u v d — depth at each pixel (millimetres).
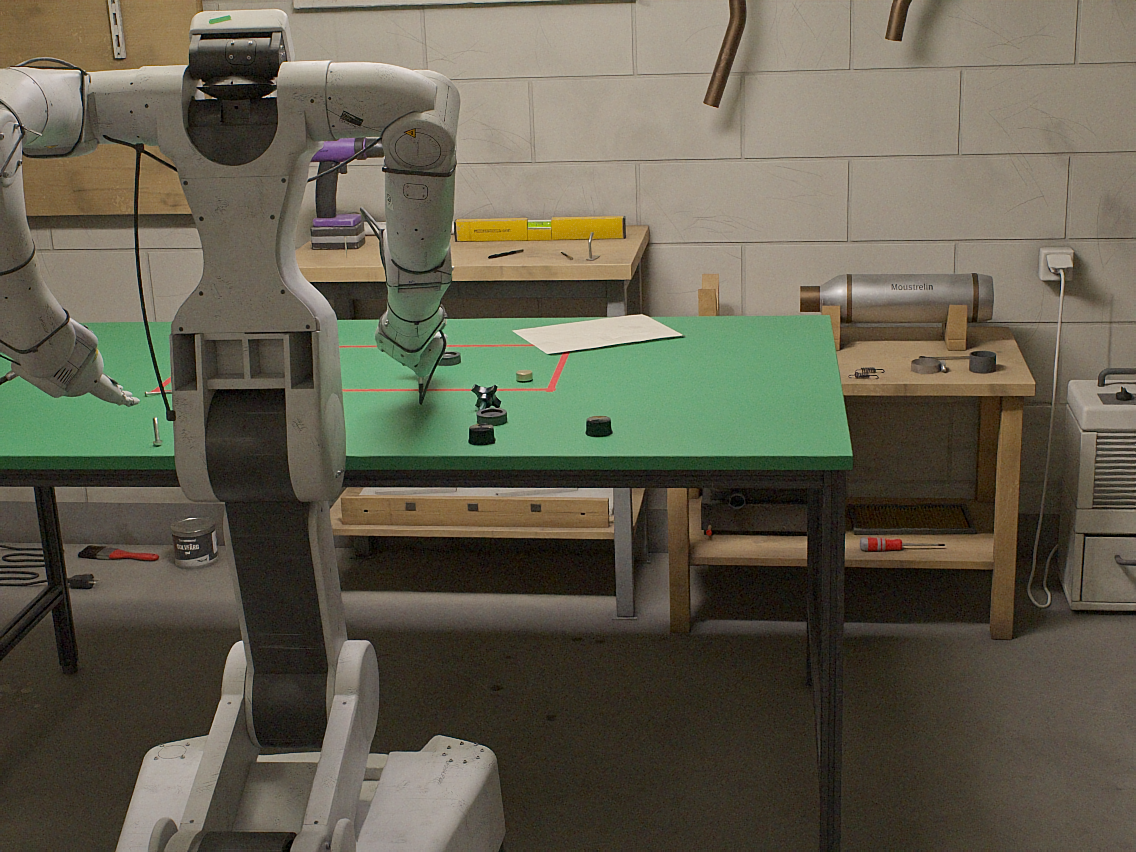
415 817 2301
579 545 4223
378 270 3601
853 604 3850
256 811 2296
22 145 1941
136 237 2111
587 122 3886
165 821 2140
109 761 3265
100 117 2096
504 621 3833
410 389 2859
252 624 2304
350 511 3903
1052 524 4036
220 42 2094
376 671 2451
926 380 3478
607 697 3446
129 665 3683
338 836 2095
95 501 4372
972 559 3619
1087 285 3846
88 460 2576
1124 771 3080
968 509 3911
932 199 3833
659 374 2891
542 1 3813
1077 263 3833
